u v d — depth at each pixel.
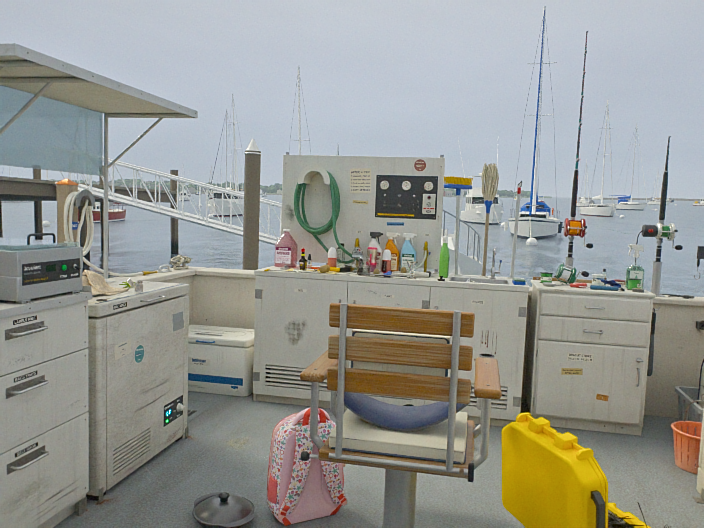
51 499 2.217
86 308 2.355
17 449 2.036
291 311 3.794
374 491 2.707
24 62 2.079
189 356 4.046
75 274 2.302
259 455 3.053
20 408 2.039
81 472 2.381
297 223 4.228
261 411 3.715
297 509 2.394
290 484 2.337
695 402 3.369
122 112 3.205
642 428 3.669
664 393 3.900
